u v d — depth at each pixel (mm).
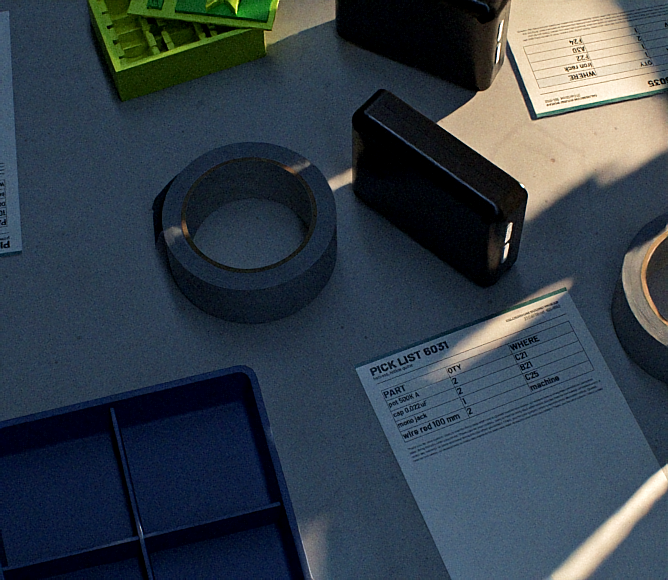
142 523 945
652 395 986
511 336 1007
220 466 963
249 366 1000
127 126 1090
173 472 961
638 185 1062
